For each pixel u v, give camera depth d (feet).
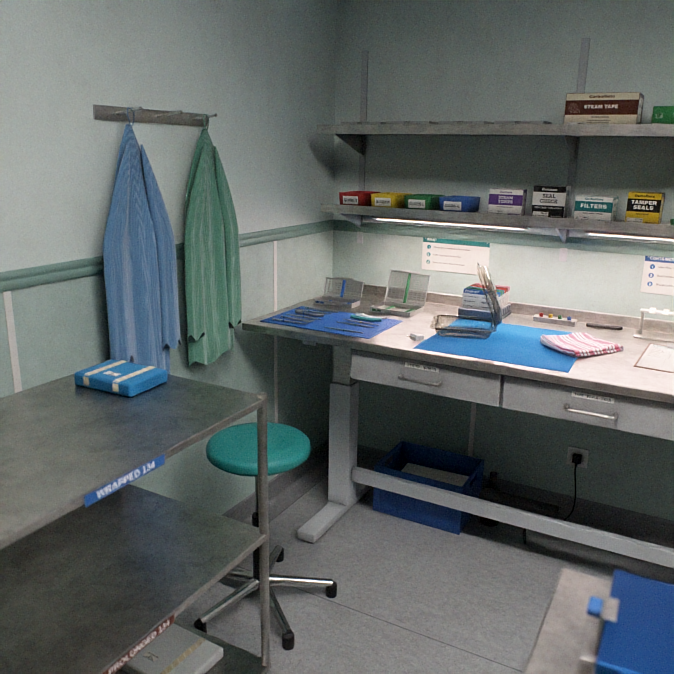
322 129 8.843
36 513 3.580
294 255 9.372
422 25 8.877
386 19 9.093
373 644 6.971
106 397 5.279
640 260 8.245
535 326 8.252
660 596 2.817
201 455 8.155
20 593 4.832
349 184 9.934
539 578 8.116
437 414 10.101
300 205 9.319
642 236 7.518
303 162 9.225
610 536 7.743
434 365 7.129
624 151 8.052
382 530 9.104
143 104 6.511
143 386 5.386
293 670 6.597
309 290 9.882
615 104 7.356
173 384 5.603
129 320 6.415
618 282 8.428
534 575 8.173
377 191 9.742
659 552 7.502
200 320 7.313
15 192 5.437
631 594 2.828
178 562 5.246
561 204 8.006
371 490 10.183
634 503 8.965
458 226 9.274
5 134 5.283
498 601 7.683
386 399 10.475
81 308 6.211
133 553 5.350
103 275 6.386
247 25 7.728
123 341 6.347
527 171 8.657
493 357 6.942
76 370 6.264
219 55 7.380
